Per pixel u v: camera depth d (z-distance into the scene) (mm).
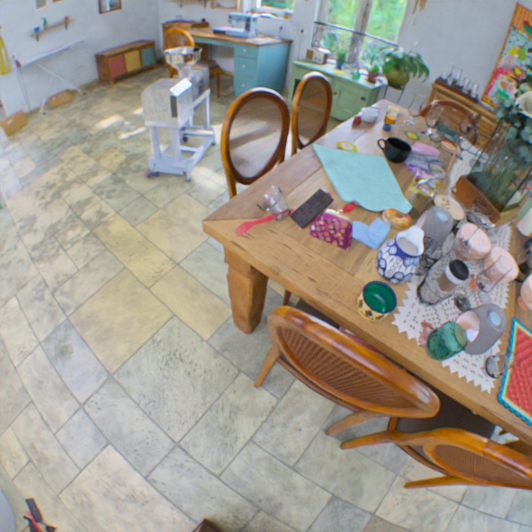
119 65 3300
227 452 1036
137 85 3388
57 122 2665
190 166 2020
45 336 1207
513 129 648
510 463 312
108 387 1126
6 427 842
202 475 958
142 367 1218
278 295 1553
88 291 1417
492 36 1558
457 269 632
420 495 928
